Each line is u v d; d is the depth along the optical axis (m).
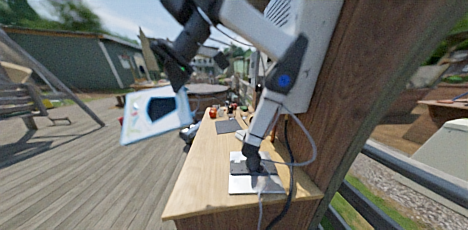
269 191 0.374
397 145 2.041
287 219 0.451
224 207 0.340
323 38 0.329
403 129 2.580
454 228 1.063
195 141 0.644
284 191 0.376
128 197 1.165
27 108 1.945
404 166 0.396
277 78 0.270
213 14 0.252
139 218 1.008
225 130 0.757
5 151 1.864
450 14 0.211
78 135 2.217
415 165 0.403
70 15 14.496
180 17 0.278
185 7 0.264
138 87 3.617
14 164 1.629
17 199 1.230
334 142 0.338
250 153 0.386
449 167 1.149
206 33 0.283
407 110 3.252
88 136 2.184
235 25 0.256
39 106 2.012
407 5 0.219
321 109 0.376
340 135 0.321
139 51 8.615
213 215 0.375
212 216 0.377
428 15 0.206
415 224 1.051
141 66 9.675
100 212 1.067
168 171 1.436
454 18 0.214
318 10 0.301
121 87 6.997
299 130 0.487
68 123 2.645
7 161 1.682
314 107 0.403
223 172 0.450
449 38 4.676
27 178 1.429
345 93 0.305
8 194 1.282
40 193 1.261
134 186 1.266
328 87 0.350
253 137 0.370
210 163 0.493
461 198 0.324
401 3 0.225
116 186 1.274
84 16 15.402
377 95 0.259
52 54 6.144
